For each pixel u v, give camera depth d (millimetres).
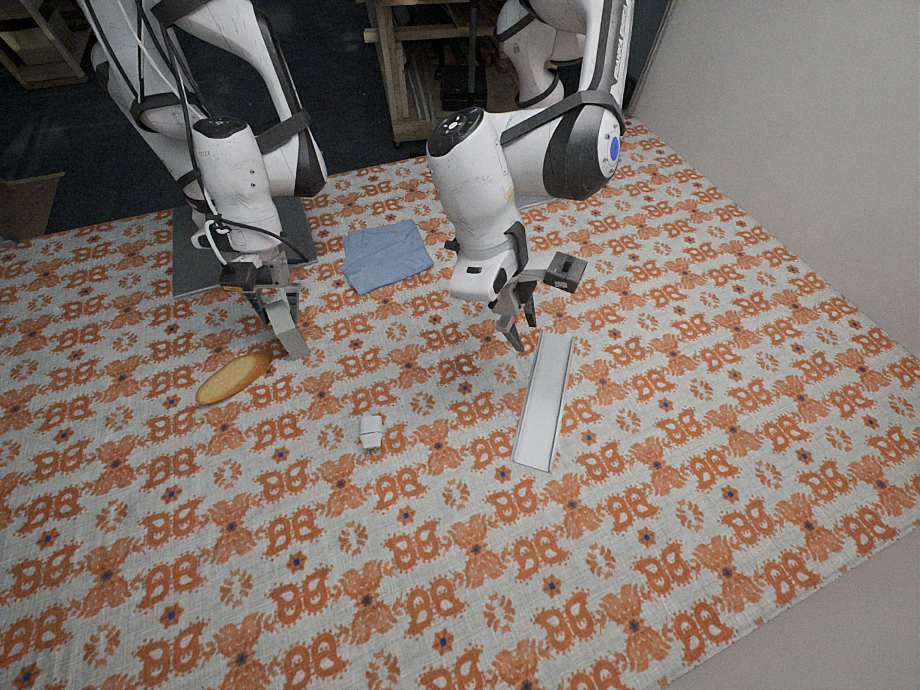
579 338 815
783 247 980
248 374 727
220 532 602
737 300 882
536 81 877
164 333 794
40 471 643
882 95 736
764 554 605
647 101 1236
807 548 611
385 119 2816
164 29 488
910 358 810
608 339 815
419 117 2424
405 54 2771
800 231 940
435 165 394
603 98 375
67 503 618
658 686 517
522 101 941
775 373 782
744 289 901
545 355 785
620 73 403
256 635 535
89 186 2326
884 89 731
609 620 554
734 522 629
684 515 633
